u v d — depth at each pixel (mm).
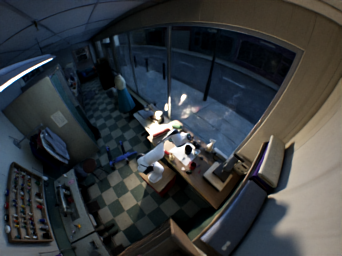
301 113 502
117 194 1936
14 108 653
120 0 578
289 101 557
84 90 5073
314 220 101
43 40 725
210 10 593
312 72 310
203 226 951
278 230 215
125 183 2107
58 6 236
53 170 1423
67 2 253
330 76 202
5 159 427
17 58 567
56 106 1244
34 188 744
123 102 2679
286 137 687
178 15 830
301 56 335
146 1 724
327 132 231
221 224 413
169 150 1651
